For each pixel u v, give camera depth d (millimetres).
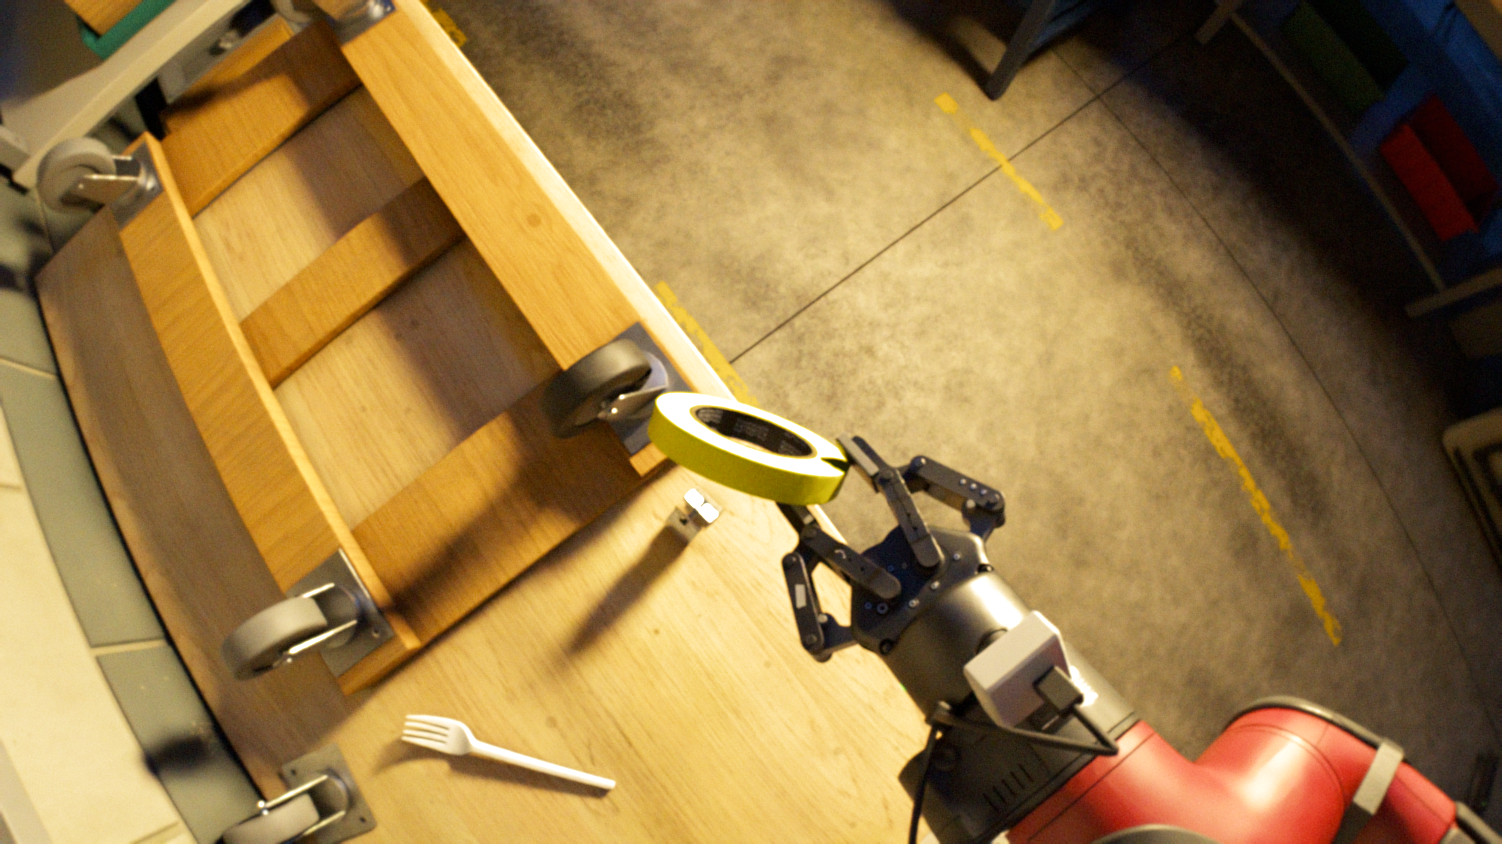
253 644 506
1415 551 1567
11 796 233
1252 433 1628
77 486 675
